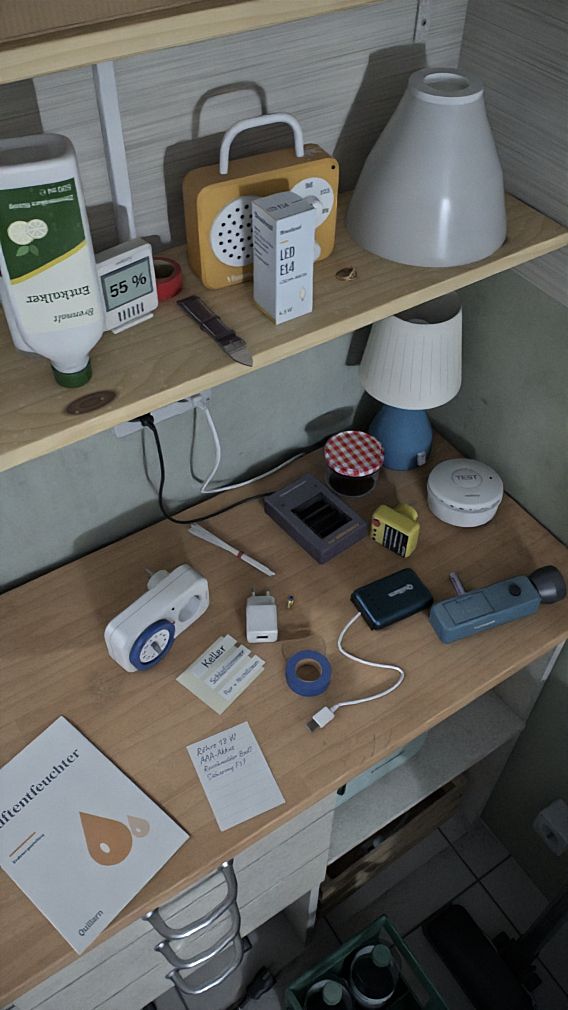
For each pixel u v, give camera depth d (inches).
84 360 28.01
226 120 32.92
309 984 54.65
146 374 28.89
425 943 62.13
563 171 35.13
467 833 67.69
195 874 33.18
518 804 61.92
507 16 34.36
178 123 31.85
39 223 23.38
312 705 38.11
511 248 34.74
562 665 49.84
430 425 47.87
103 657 39.70
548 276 38.23
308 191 31.22
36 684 38.68
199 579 39.45
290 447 49.11
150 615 37.98
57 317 25.72
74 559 44.67
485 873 65.58
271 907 46.11
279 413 46.50
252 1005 59.28
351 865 65.62
